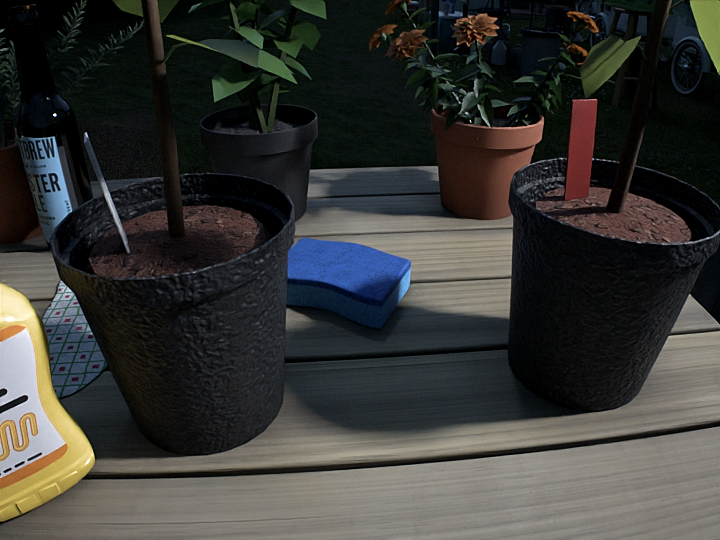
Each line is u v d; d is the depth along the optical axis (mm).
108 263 259
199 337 249
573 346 303
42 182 460
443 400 339
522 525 261
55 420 253
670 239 283
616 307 278
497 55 5398
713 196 2512
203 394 271
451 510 270
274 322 284
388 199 606
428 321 411
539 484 282
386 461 301
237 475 296
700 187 2570
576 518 263
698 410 325
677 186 327
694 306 426
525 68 4902
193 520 262
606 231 288
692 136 3393
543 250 288
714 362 365
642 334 289
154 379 260
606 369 305
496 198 547
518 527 260
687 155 3038
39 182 460
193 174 324
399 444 308
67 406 328
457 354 377
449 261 488
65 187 469
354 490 281
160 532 255
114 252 267
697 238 307
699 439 304
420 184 645
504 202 553
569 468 291
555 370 320
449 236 530
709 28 254
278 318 288
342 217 566
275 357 298
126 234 283
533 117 557
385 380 355
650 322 284
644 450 299
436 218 565
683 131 3476
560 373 319
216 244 272
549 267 290
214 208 314
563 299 291
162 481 282
